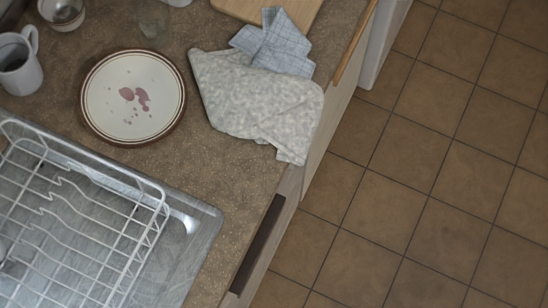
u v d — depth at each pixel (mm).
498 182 2370
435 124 2431
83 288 1352
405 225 2317
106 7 1539
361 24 1591
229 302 1680
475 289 2256
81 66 1494
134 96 1456
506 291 2255
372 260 2279
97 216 1397
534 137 2423
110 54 1474
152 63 1476
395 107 2448
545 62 2513
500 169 2384
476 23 2558
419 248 2294
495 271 2275
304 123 1437
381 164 2382
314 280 2255
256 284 2053
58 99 1469
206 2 1548
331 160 2383
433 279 2263
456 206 2341
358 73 2245
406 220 2323
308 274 2261
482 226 2321
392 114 2440
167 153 1437
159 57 1476
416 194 2351
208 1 1549
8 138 1396
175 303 1339
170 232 1390
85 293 1349
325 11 1546
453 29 2548
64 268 1364
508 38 2541
